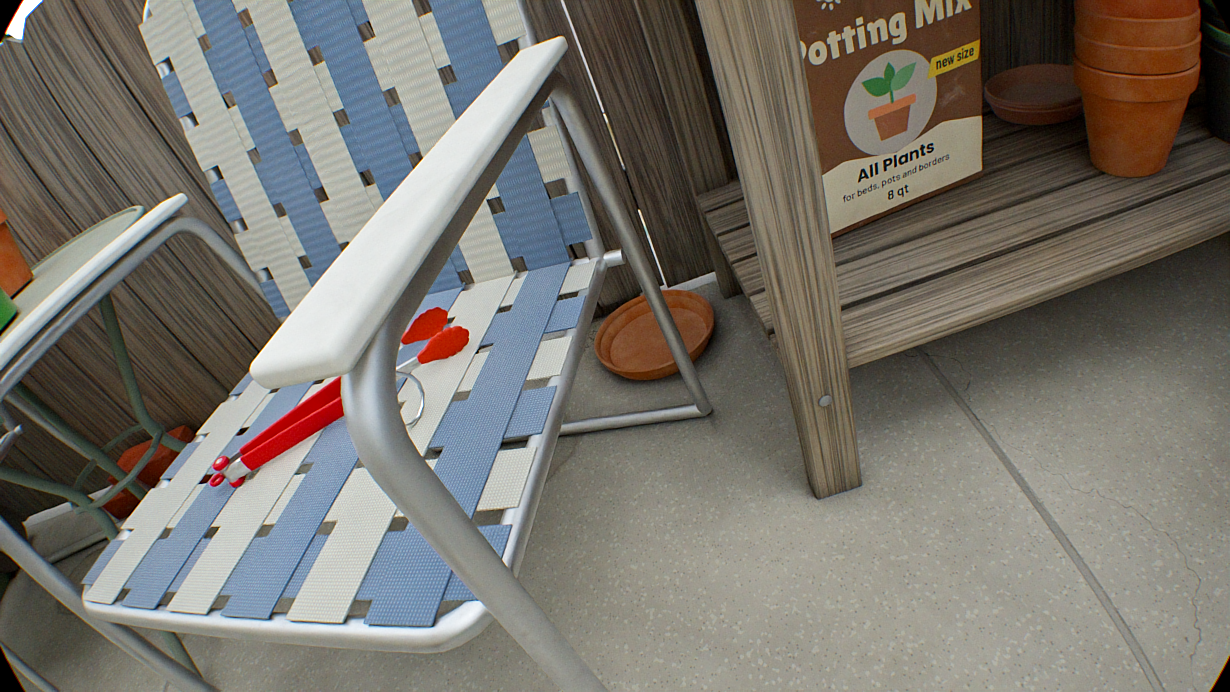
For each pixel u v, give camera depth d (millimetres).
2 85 818
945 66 685
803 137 474
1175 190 646
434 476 266
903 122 719
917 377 877
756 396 960
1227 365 688
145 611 437
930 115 721
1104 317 828
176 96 669
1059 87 879
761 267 579
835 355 625
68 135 903
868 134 719
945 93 708
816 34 638
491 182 368
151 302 1126
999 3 946
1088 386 757
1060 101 799
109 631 523
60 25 790
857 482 769
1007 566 632
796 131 470
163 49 643
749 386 982
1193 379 698
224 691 857
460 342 579
